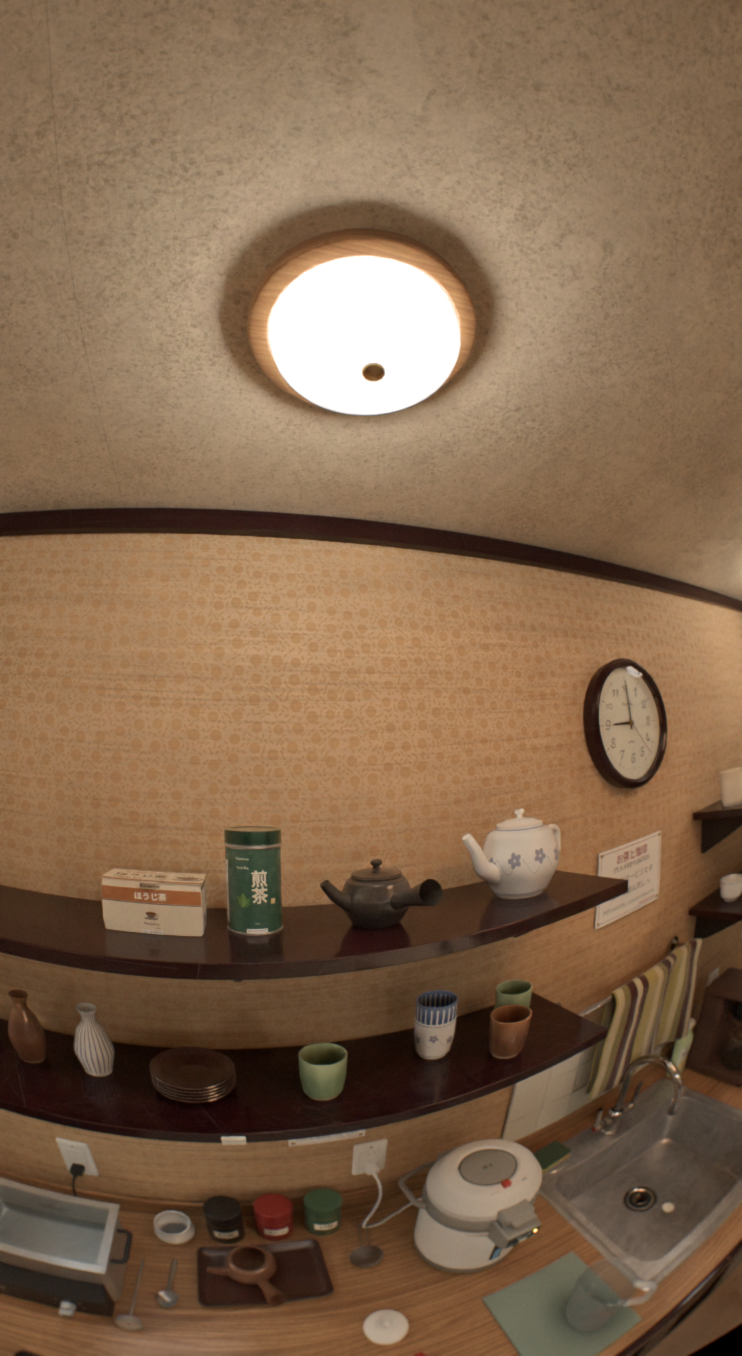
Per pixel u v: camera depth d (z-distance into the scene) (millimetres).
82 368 435
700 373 346
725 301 219
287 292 337
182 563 757
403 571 826
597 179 159
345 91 130
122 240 273
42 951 343
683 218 151
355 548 823
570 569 894
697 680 921
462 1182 283
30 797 598
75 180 188
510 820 588
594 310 323
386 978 601
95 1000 511
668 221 165
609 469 606
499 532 847
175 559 757
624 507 705
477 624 821
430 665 778
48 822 593
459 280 312
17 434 522
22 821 584
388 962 402
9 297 300
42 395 463
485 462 641
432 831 691
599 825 742
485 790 727
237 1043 527
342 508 786
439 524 831
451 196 231
